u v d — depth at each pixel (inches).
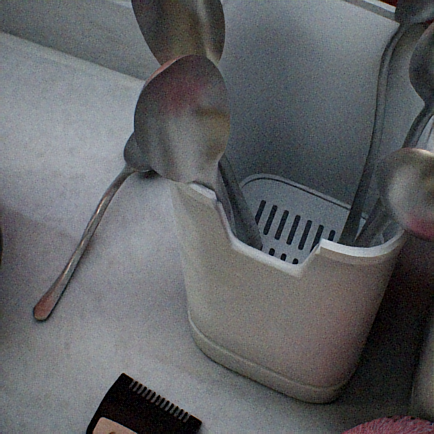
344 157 19.80
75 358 19.80
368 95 18.32
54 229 21.23
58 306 20.34
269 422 19.39
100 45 22.71
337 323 16.48
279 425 19.37
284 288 16.09
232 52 17.79
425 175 12.75
